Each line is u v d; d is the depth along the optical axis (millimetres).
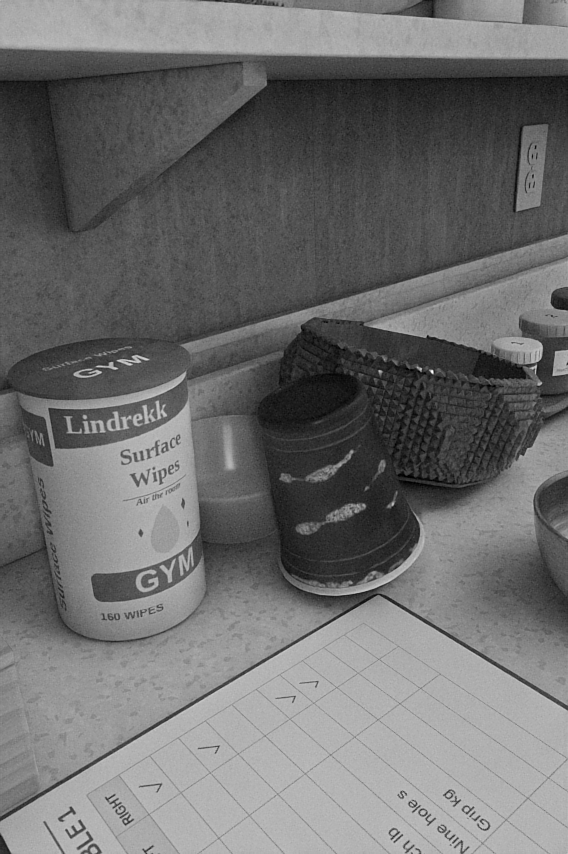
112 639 508
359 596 548
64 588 507
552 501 563
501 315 1048
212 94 437
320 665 474
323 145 784
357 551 519
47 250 602
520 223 1101
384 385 598
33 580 583
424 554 596
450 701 442
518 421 616
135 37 323
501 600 538
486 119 973
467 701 442
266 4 420
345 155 810
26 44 293
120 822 376
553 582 556
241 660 490
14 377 464
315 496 505
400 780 393
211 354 741
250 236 747
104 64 396
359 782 392
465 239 1012
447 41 467
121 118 510
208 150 685
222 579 574
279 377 767
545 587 551
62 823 377
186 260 700
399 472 628
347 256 855
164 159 496
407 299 943
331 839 363
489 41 496
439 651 483
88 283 635
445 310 947
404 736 419
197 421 697
